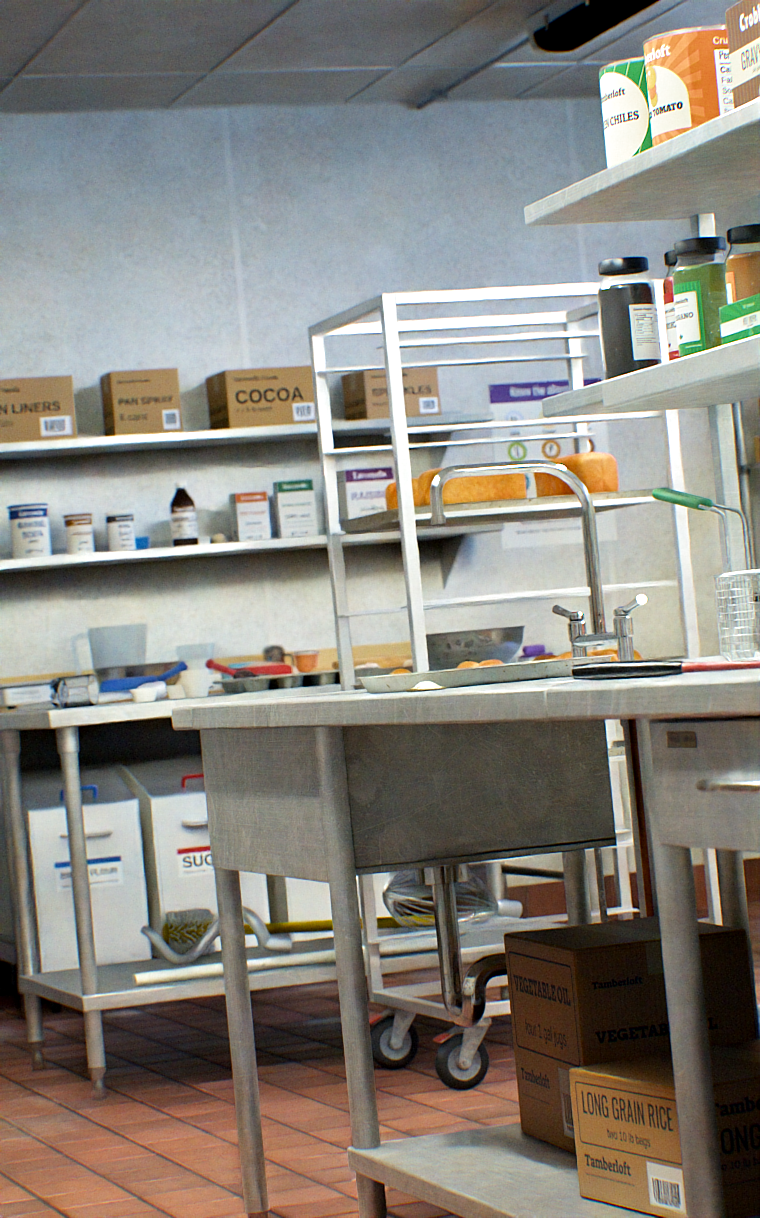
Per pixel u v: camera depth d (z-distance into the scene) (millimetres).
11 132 9647
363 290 10007
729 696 3074
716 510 4371
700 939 4275
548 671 4386
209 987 7006
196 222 9832
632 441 10297
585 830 4810
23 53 8777
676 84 4307
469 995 4849
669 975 3376
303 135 9964
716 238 4346
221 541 9602
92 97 9526
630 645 4969
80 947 6927
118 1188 5689
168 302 9789
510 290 6619
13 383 9321
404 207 10067
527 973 4449
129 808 8894
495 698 3707
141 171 9780
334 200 9989
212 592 9793
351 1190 5440
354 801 4687
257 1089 5152
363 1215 4528
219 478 9818
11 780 7553
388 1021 6966
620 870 7202
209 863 8965
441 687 4239
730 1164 3729
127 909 8879
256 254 9893
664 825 3309
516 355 10173
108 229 9735
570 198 4493
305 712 4457
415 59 9372
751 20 4076
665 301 4469
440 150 10118
